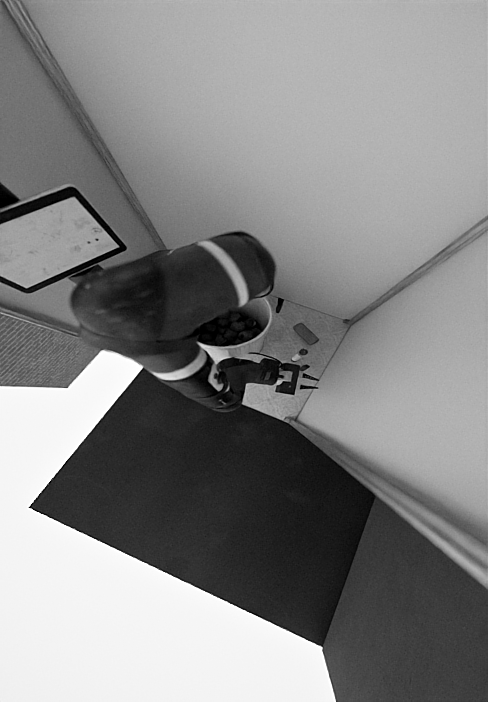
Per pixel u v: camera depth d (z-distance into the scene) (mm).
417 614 842
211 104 363
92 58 366
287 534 1296
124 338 205
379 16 232
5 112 387
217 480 1390
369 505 1350
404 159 336
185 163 487
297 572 1236
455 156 311
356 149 347
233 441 1470
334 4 235
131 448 1449
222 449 1452
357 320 825
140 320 194
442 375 260
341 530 1305
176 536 1288
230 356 668
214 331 776
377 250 512
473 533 144
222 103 356
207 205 582
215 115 376
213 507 1339
